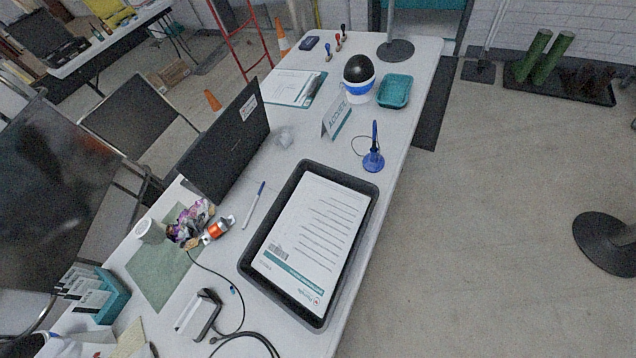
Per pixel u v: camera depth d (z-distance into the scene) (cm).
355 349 96.9
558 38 129.6
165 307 49.5
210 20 331.8
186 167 44.7
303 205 54.8
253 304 46.0
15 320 73.3
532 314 90.1
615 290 87.6
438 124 155.9
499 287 97.8
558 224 106.1
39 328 80.9
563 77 152.9
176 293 50.8
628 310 83.3
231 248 54.2
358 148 63.2
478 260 105.5
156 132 114.4
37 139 86.4
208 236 53.5
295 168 58.7
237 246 54.2
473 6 163.1
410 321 98.3
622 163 114.7
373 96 74.2
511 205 115.9
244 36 323.9
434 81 181.3
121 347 46.1
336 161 62.2
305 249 48.6
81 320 51.9
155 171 194.5
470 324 93.1
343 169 60.2
